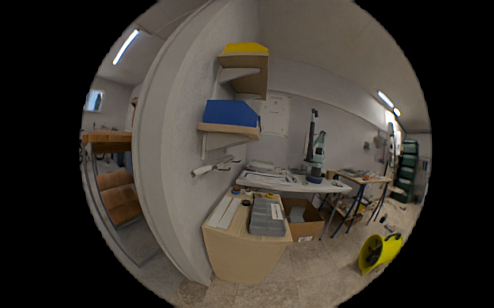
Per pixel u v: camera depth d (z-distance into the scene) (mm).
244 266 275
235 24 249
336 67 1021
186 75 169
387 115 1081
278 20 547
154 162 155
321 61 1045
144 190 166
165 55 139
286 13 420
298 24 540
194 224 267
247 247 262
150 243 321
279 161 1333
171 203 176
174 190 192
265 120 1311
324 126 1262
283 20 533
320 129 1269
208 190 388
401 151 907
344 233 727
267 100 1292
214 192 453
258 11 412
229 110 257
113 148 303
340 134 1247
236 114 257
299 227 745
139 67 823
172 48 137
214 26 157
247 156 1356
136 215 457
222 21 169
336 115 1234
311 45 812
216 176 467
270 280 346
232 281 306
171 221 164
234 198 509
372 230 523
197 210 297
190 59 156
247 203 462
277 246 254
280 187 686
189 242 215
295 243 753
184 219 218
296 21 503
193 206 274
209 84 276
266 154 1339
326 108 1241
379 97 991
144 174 161
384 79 531
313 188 674
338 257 418
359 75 887
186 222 224
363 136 1206
